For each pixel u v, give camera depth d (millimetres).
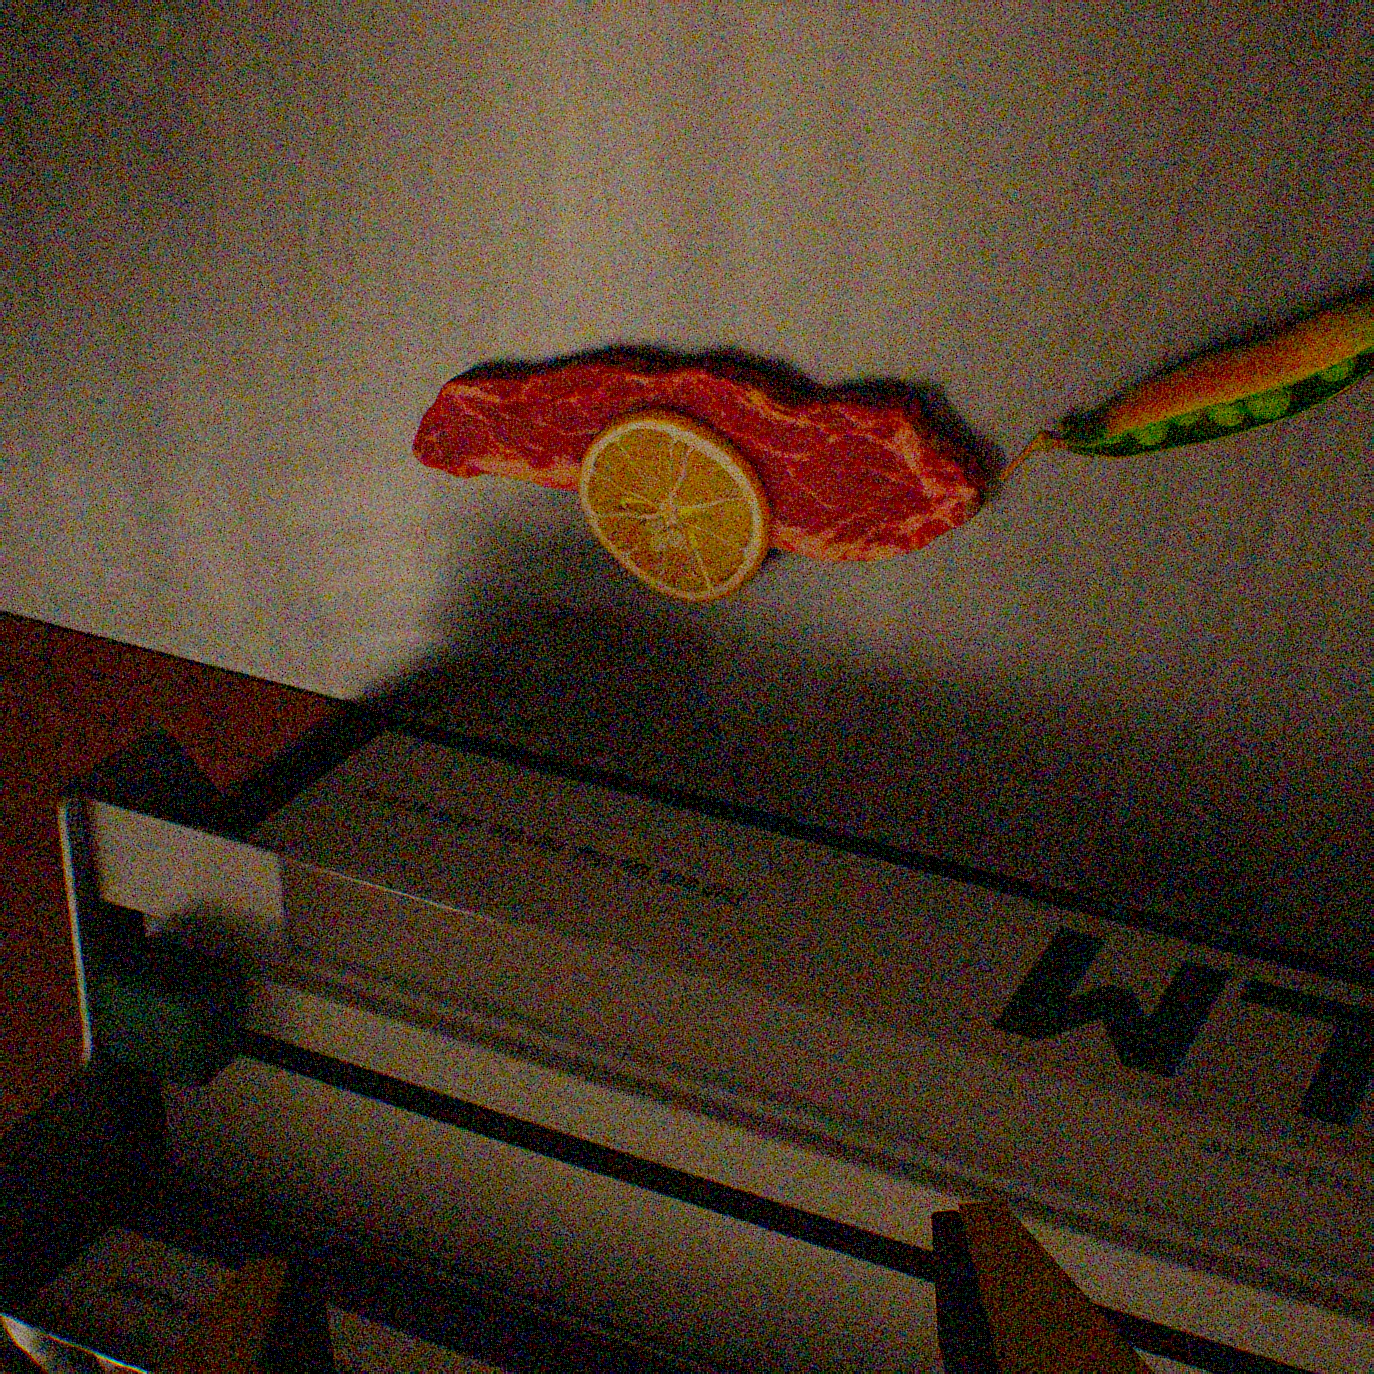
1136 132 498
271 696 1946
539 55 551
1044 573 550
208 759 2009
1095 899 592
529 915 580
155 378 640
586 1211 557
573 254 569
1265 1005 554
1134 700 553
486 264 580
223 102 594
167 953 560
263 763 635
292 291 609
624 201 557
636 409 566
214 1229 596
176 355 634
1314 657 529
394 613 638
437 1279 582
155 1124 625
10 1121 2329
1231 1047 539
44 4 605
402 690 647
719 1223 540
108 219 625
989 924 581
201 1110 602
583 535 601
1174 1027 545
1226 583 531
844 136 527
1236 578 529
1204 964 568
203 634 670
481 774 640
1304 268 494
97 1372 515
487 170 569
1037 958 569
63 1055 2250
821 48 520
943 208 523
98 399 652
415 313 595
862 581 571
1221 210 497
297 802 624
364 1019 554
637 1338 562
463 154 570
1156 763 557
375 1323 568
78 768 2079
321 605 647
